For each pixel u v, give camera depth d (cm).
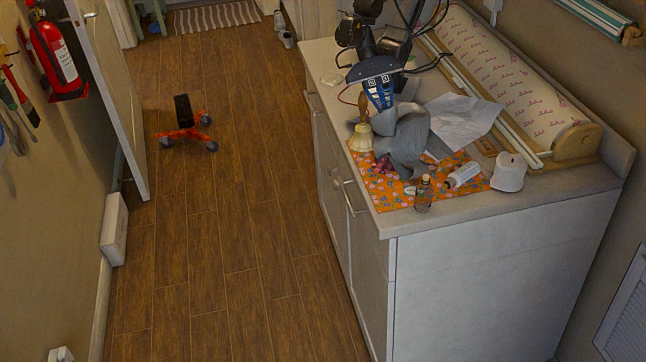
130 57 392.4
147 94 348.3
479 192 122.6
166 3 465.8
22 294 148.5
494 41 158.8
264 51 386.6
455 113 148.3
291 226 245.4
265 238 240.4
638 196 124.0
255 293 216.7
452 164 130.9
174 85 355.5
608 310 144.0
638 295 129.9
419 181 126.7
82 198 215.0
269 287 218.7
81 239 204.4
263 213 253.3
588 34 130.1
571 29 136.1
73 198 204.5
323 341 197.5
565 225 130.0
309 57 180.0
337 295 213.4
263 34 409.3
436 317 142.9
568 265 141.9
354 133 137.4
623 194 129.0
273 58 377.1
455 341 153.6
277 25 409.2
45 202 177.1
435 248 123.7
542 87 137.3
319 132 201.7
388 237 117.2
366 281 163.2
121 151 290.8
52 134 195.8
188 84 355.4
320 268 224.8
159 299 217.3
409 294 133.1
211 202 261.7
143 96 346.6
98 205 234.4
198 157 291.2
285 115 318.6
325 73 170.7
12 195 154.3
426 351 153.4
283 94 337.7
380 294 140.8
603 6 116.6
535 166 124.9
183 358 195.6
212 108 329.9
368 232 140.4
